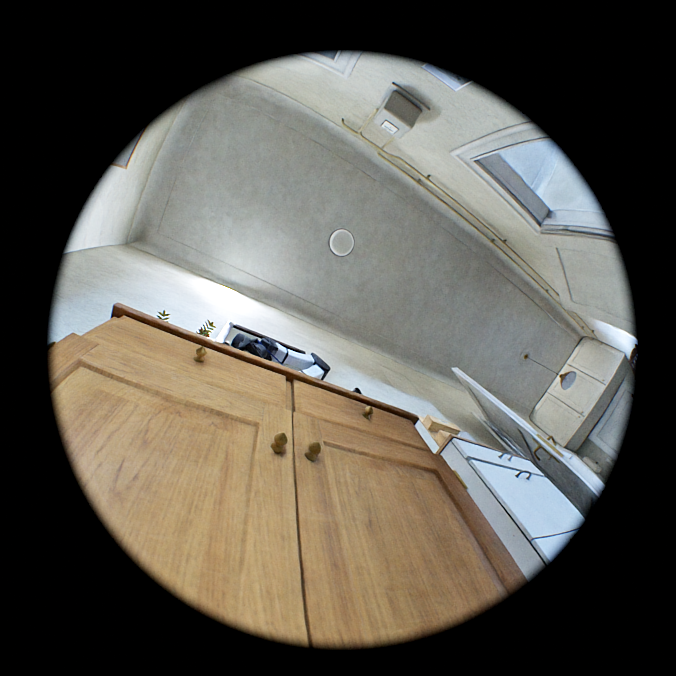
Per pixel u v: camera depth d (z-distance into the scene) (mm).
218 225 2532
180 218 2426
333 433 543
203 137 2183
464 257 3202
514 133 1229
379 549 338
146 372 419
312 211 2666
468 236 3081
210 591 203
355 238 2860
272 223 2634
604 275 1695
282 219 2638
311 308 3053
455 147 1731
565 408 4083
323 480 409
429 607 279
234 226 2569
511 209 2054
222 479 324
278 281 2873
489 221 2579
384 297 3196
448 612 278
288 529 304
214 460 343
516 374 4192
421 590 301
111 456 264
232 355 637
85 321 994
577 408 3894
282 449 424
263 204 2545
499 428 2479
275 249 2739
